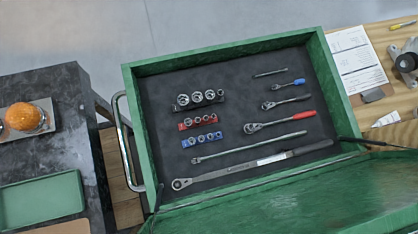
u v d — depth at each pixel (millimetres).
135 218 1309
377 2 2165
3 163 723
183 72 941
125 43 1864
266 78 967
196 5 1986
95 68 1804
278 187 760
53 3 1878
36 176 725
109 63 1821
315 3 2098
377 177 551
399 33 1059
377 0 2170
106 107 1103
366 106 971
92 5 1904
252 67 971
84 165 744
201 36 1933
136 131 785
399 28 1064
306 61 999
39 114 715
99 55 1826
